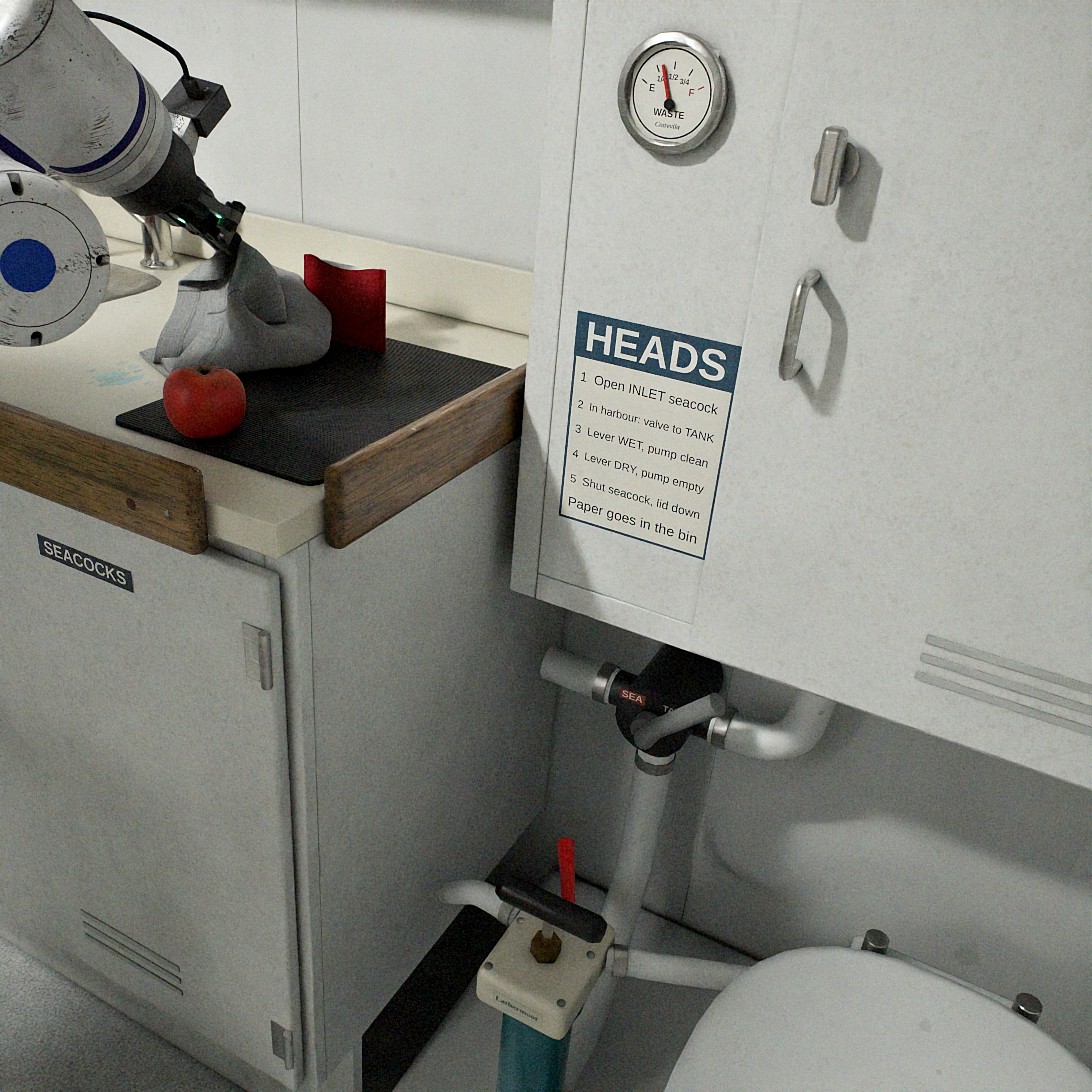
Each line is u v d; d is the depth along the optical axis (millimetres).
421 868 1124
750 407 838
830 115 725
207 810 908
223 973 1009
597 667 1191
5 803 1086
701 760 1287
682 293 846
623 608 998
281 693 810
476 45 1061
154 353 998
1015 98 670
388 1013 1364
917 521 810
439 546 947
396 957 1133
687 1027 1266
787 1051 816
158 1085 1253
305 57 1161
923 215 722
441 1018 1364
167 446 823
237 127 1243
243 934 962
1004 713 838
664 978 960
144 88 769
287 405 907
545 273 897
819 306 780
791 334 759
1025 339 722
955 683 847
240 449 819
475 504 988
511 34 1039
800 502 850
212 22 1201
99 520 818
